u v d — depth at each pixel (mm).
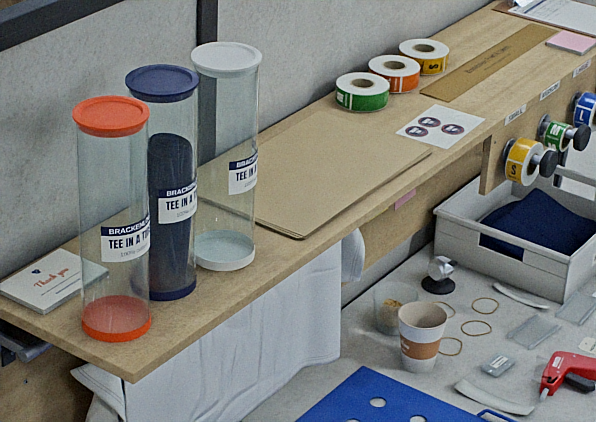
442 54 2579
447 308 2807
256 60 1856
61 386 2110
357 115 2422
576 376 2594
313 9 2386
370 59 2599
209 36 2155
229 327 2279
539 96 2537
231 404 2364
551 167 2470
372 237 2783
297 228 2074
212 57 1866
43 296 1890
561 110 2656
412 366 2609
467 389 2568
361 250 2514
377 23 2577
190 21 2119
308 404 2523
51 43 1886
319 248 2053
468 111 2455
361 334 2718
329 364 2630
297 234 2062
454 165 2985
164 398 2189
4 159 1884
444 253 2961
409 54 2572
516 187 3193
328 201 2147
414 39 2633
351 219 2117
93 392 2182
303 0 2352
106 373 2051
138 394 2115
